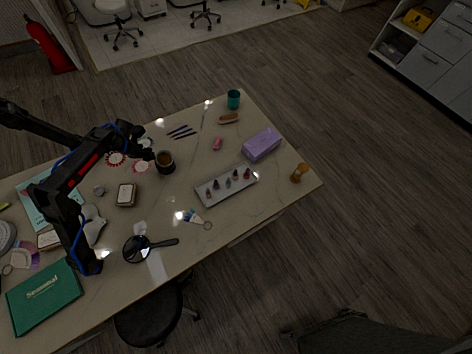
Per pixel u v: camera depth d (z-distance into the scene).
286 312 1.439
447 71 2.248
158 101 2.292
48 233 0.820
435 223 1.808
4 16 2.227
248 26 3.102
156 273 0.817
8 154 1.884
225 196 0.980
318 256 1.624
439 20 2.117
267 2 3.478
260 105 2.352
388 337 0.911
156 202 0.952
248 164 1.074
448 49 2.154
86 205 0.901
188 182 1.008
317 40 3.032
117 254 0.841
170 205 0.949
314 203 1.831
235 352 1.322
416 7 2.376
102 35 2.794
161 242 0.861
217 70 2.593
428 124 2.363
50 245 0.805
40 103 2.184
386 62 2.691
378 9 3.585
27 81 2.321
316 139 2.169
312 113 2.340
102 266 0.812
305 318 1.429
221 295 1.464
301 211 1.789
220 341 1.344
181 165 1.049
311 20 3.286
